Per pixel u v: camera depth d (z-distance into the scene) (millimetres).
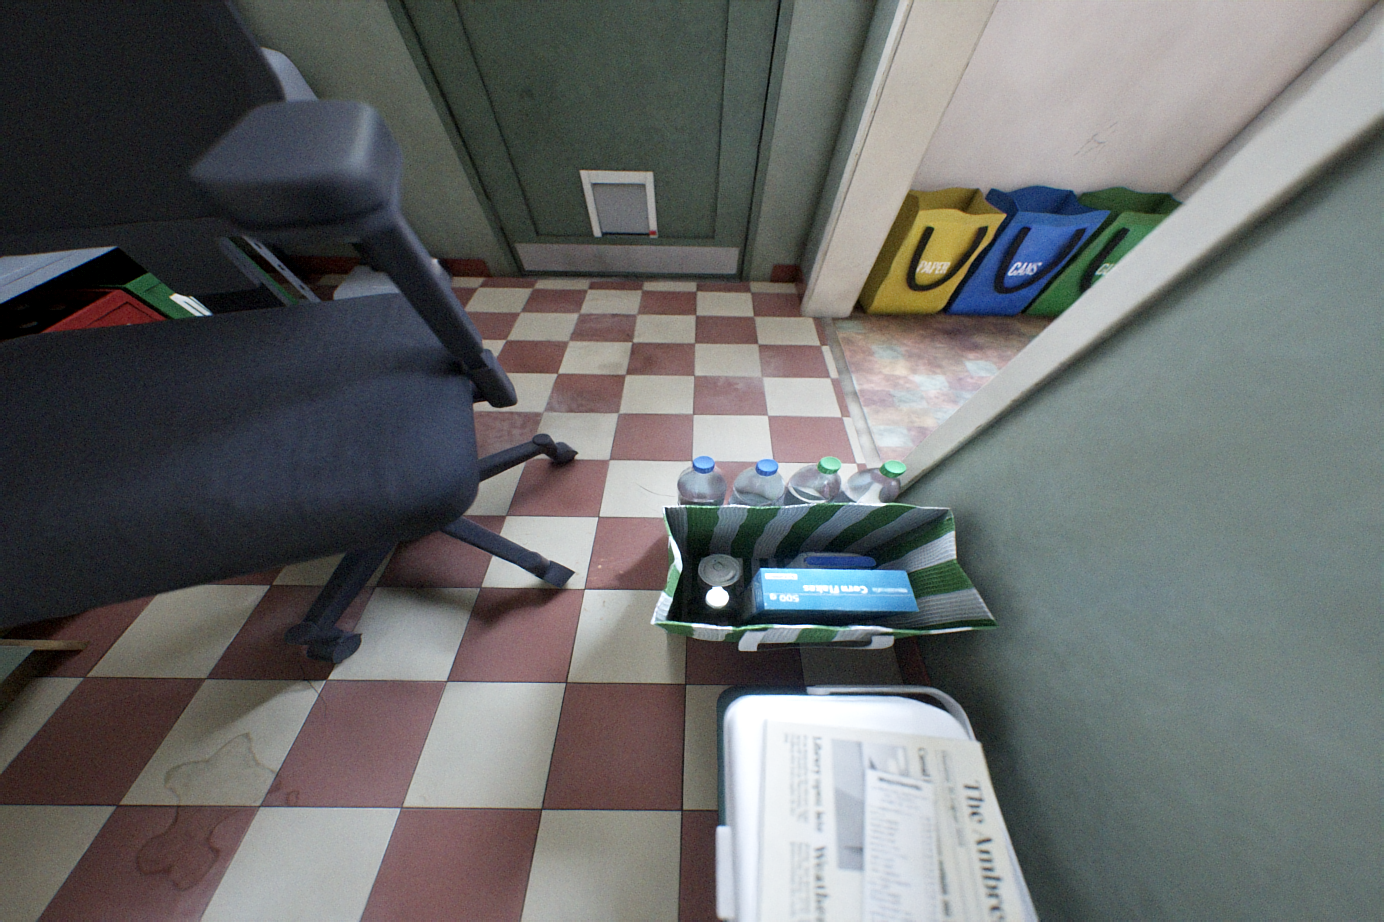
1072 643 385
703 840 550
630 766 599
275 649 692
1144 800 322
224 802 567
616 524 855
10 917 497
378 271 1360
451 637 709
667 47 945
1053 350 401
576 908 509
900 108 843
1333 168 234
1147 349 328
